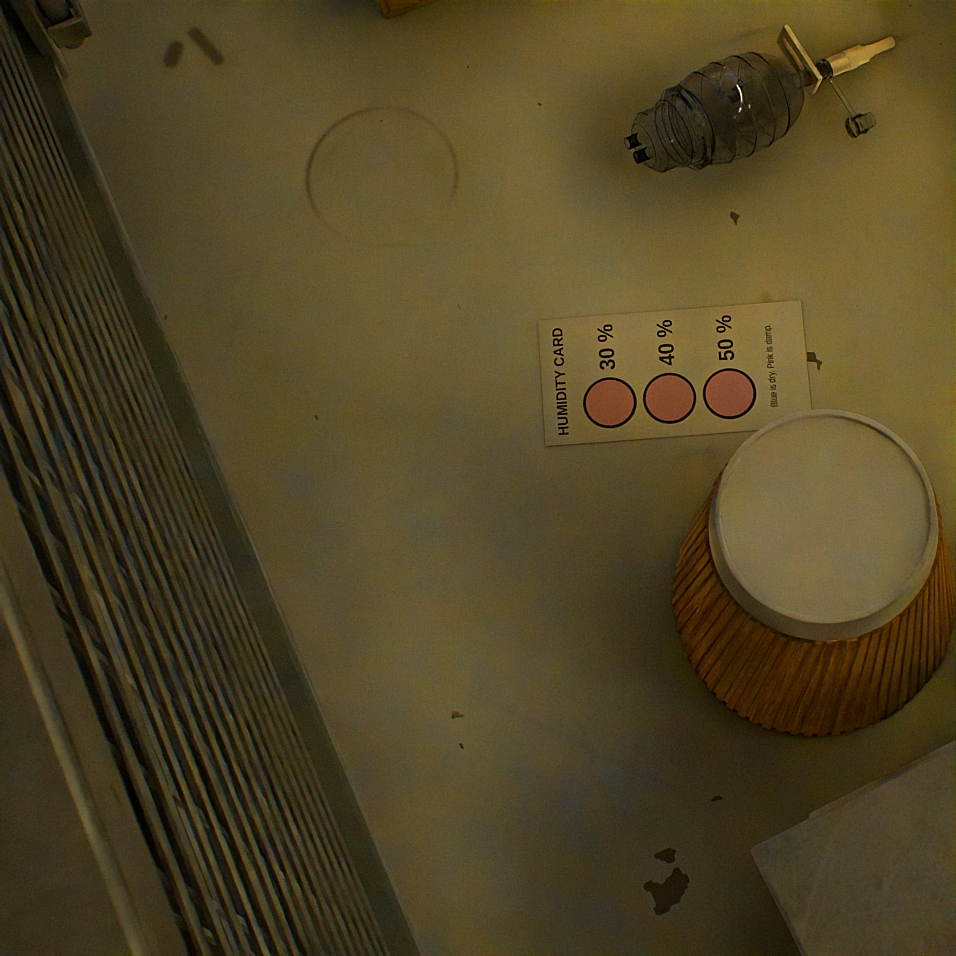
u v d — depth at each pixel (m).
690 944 0.851
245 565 0.844
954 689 0.877
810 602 0.775
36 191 0.724
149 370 0.839
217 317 0.922
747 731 0.873
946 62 0.950
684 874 0.859
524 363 0.915
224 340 0.919
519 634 0.885
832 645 0.786
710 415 0.908
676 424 0.907
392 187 0.937
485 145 0.942
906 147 0.940
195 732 0.549
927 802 0.766
